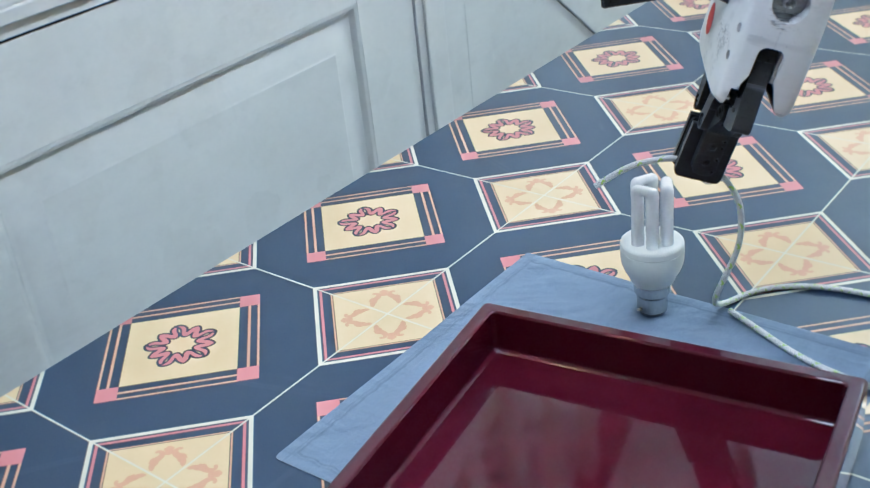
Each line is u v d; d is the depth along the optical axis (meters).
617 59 1.276
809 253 0.861
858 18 1.314
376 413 0.737
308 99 1.241
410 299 0.861
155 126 1.080
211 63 1.114
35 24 0.943
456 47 1.441
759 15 0.633
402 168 1.074
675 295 0.826
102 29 1.001
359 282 0.892
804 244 0.874
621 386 0.713
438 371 0.695
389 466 0.652
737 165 1.007
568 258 0.891
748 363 0.670
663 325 0.793
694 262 0.866
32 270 1.005
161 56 1.061
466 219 0.968
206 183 1.145
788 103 0.659
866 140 1.025
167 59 1.068
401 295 0.868
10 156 0.954
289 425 0.737
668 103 1.148
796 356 0.742
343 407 0.747
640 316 0.807
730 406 0.684
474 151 1.092
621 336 0.707
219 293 0.899
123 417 0.763
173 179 1.108
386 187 1.041
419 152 1.103
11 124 0.948
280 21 1.178
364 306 0.859
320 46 1.243
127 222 1.074
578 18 1.674
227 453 0.718
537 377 0.731
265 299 0.883
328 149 1.287
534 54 1.599
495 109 1.181
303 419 0.741
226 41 1.123
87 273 1.049
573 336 0.725
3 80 0.933
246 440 0.727
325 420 0.736
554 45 1.638
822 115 1.083
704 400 0.692
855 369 0.727
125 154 1.055
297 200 1.264
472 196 1.006
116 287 1.080
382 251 0.933
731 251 0.875
